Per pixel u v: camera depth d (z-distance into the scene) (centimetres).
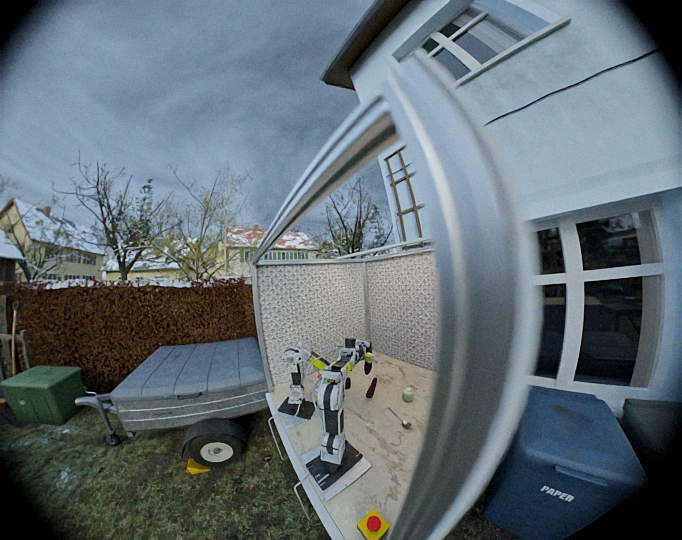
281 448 82.5
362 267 143.8
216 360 112.3
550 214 37.2
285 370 92.1
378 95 6.6
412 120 5.2
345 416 58.8
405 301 107.0
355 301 135.3
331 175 13.1
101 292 91.4
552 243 43.2
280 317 97.3
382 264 126.7
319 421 56.2
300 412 60.9
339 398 37.5
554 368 32.1
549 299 43.8
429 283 91.3
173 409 56.8
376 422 52.0
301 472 28.8
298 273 109.1
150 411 45.7
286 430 49.6
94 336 71.3
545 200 38.7
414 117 5.2
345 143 9.7
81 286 68.6
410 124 5.4
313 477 26.2
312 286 113.9
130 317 114.2
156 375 66.6
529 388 33.4
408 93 5.5
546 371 35.8
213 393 77.2
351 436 45.7
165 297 151.6
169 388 61.3
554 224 40.5
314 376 98.7
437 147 5.1
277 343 93.0
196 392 70.3
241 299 225.9
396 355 109.9
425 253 93.9
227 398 83.7
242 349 143.1
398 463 28.8
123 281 112.4
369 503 16.3
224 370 98.7
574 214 29.3
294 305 104.1
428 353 86.8
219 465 50.7
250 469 56.7
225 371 97.6
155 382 59.7
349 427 51.2
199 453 47.4
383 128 7.7
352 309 132.3
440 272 5.1
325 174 12.9
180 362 94.5
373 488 21.2
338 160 11.1
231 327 214.9
